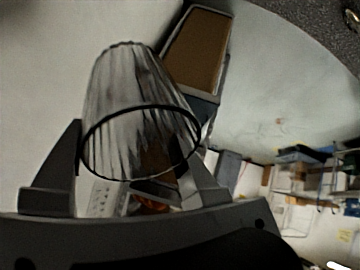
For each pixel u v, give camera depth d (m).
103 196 0.684
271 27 0.790
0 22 0.052
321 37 0.140
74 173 0.069
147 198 0.965
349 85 0.852
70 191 0.054
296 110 1.619
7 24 0.065
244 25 0.866
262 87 1.498
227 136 3.353
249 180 4.815
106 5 0.238
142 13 0.413
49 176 0.053
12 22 0.070
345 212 1.418
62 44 0.193
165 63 0.686
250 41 0.995
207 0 0.742
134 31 0.436
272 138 2.672
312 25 0.131
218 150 4.774
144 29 0.497
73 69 0.260
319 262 1.651
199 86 0.691
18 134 0.169
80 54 0.258
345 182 1.771
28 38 0.115
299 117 1.724
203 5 0.792
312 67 0.944
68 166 0.062
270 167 4.424
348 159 1.560
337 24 0.103
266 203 0.085
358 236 1.173
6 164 0.149
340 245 1.430
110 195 0.795
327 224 1.897
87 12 0.202
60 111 0.272
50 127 0.254
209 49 0.739
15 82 0.130
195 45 0.732
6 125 0.137
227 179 4.263
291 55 0.948
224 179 4.253
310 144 2.290
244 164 4.876
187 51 0.718
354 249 1.133
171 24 0.771
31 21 0.101
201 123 0.909
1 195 0.138
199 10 0.796
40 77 0.180
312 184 2.642
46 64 0.180
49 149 0.267
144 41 0.554
